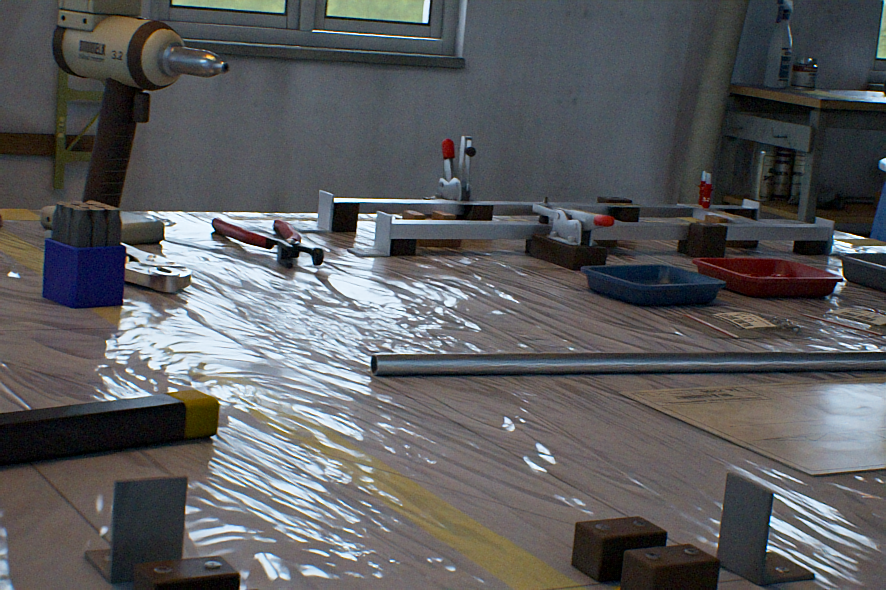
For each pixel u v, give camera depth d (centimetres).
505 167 498.3
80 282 140.5
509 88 493.6
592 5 501.8
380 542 91.4
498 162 496.8
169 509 82.7
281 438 109.1
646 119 519.4
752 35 532.7
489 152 494.6
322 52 459.9
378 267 172.5
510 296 163.9
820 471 112.7
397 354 128.3
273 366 127.6
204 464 102.1
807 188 491.3
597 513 100.0
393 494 99.9
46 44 425.7
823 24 545.7
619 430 118.9
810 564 94.5
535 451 111.7
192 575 77.3
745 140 539.7
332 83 465.9
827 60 549.5
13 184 428.7
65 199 436.0
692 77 524.7
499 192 499.0
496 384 128.6
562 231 185.1
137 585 77.9
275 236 185.1
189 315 142.2
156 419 104.5
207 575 77.5
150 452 103.5
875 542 99.5
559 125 504.5
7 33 420.4
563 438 115.4
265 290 155.5
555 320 154.6
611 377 134.5
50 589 80.6
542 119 501.2
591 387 130.6
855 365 144.7
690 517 100.9
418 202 196.6
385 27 476.7
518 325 150.8
